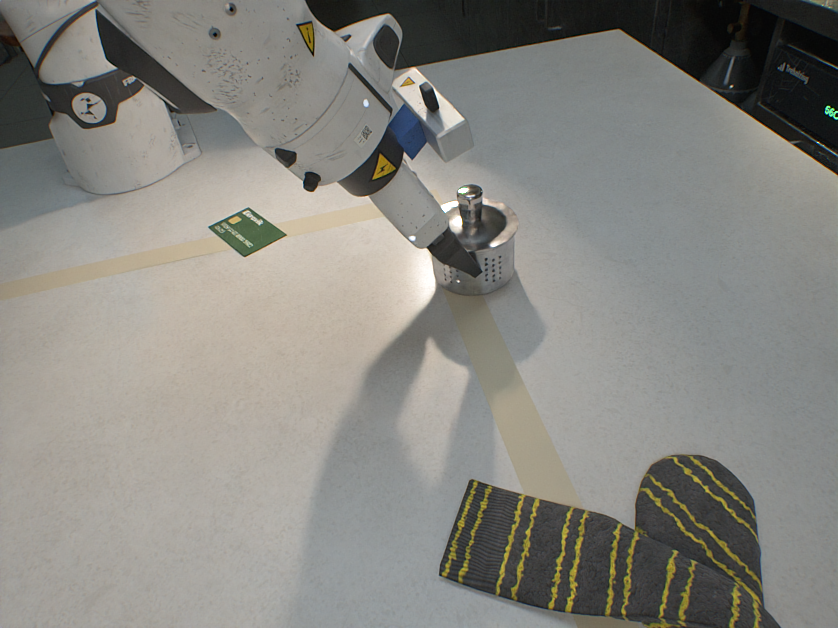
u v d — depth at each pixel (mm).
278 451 461
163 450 473
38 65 688
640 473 417
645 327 515
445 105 432
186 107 395
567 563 364
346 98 377
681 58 1492
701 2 1407
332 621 366
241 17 317
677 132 749
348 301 581
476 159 752
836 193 626
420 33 3692
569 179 697
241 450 466
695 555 363
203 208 734
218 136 877
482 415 466
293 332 557
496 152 760
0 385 546
